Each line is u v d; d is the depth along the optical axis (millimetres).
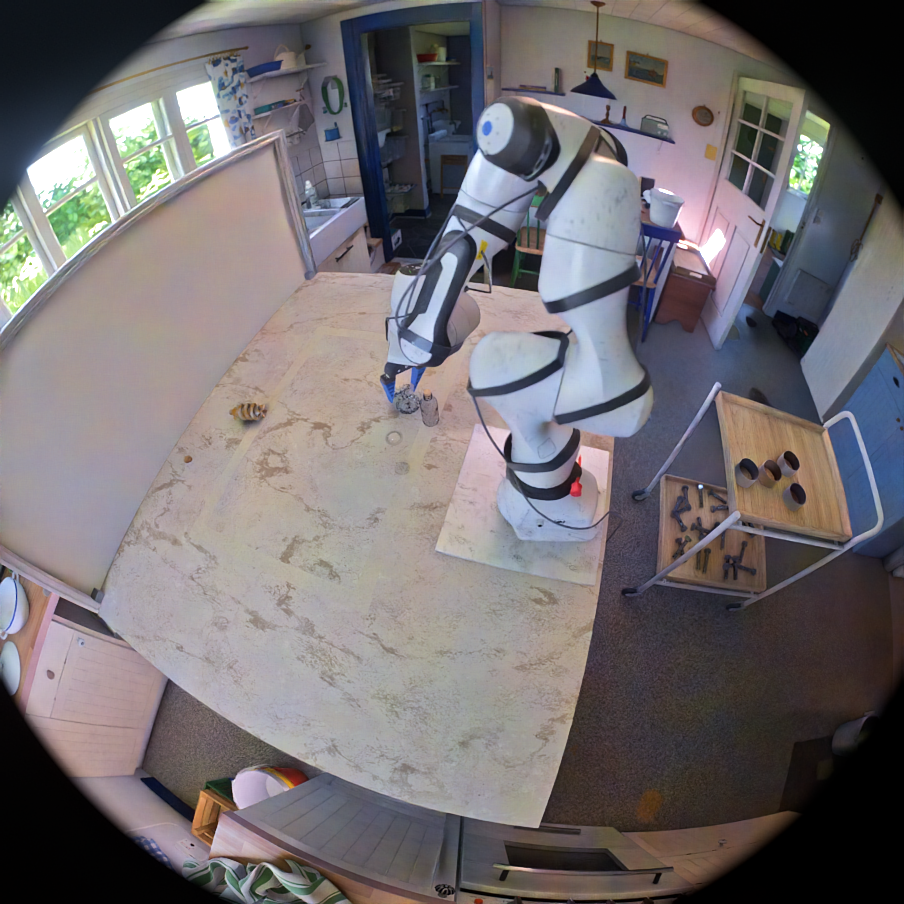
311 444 899
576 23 1356
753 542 1295
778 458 934
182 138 1136
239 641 630
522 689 583
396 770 500
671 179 2144
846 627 1140
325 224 1718
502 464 839
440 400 959
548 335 522
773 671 1137
